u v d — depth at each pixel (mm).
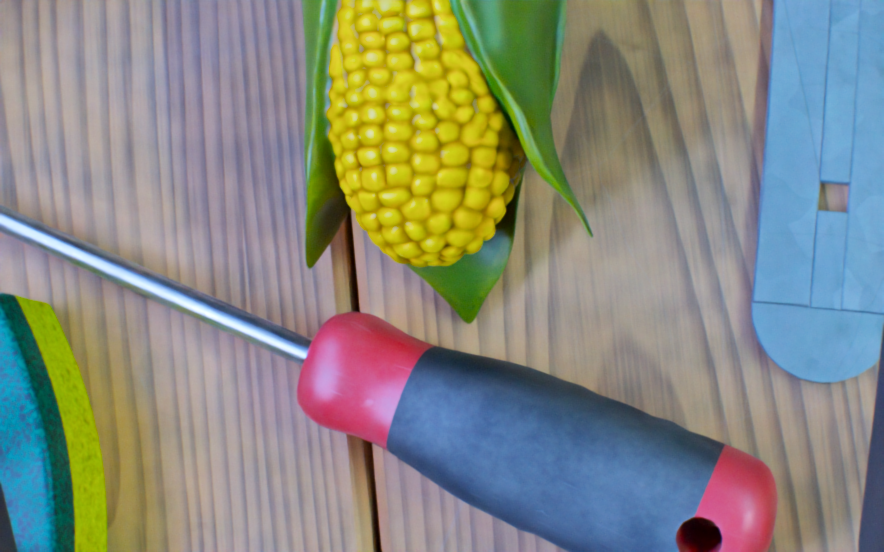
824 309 271
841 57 276
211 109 305
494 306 288
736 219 280
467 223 248
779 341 272
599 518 249
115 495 299
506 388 258
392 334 273
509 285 288
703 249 281
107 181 307
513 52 241
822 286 272
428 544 285
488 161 245
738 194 281
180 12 309
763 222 276
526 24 244
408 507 286
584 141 288
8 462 274
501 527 282
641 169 285
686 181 283
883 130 273
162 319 301
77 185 309
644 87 287
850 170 274
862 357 269
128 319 303
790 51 279
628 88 288
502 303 288
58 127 311
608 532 249
